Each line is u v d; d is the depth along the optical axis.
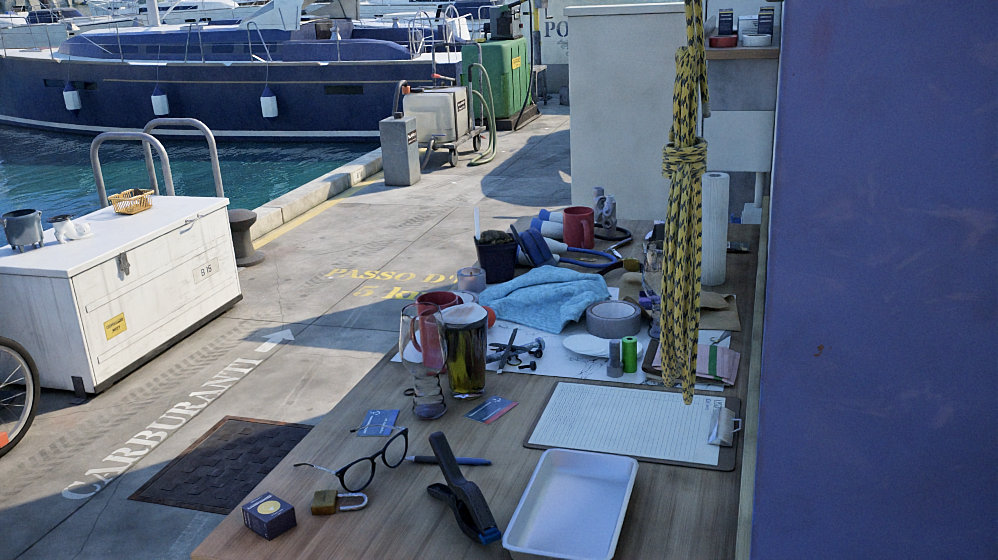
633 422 1.370
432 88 7.308
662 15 4.185
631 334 1.683
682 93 0.830
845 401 0.521
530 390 1.499
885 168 0.468
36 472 2.960
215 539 1.146
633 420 1.375
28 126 16.599
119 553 2.514
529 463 1.281
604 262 2.112
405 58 13.108
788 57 0.464
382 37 15.494
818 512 0.552
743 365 1.548
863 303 0.497
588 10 4.271
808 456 0.540
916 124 0.456
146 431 3.188
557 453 1.256
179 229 3.872
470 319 1.421
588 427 1.362
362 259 4.971
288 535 1.146
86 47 15.265
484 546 1.103
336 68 12.949
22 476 2.940
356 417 1.440
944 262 0.476
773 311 0.515
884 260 0.485
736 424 1.350
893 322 0.496
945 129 0.453
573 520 1.143
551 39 10.630
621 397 1.449
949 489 0.521
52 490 2.848
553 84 10.814
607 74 4.362
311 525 1.164
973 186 0.459
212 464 2.943
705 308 1.778
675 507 1.160
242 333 4.026
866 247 0.486
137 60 14.546
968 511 0.522
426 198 6.213
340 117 13.303
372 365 3.627
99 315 3.434
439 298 1.705
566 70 10.705
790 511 0.557
